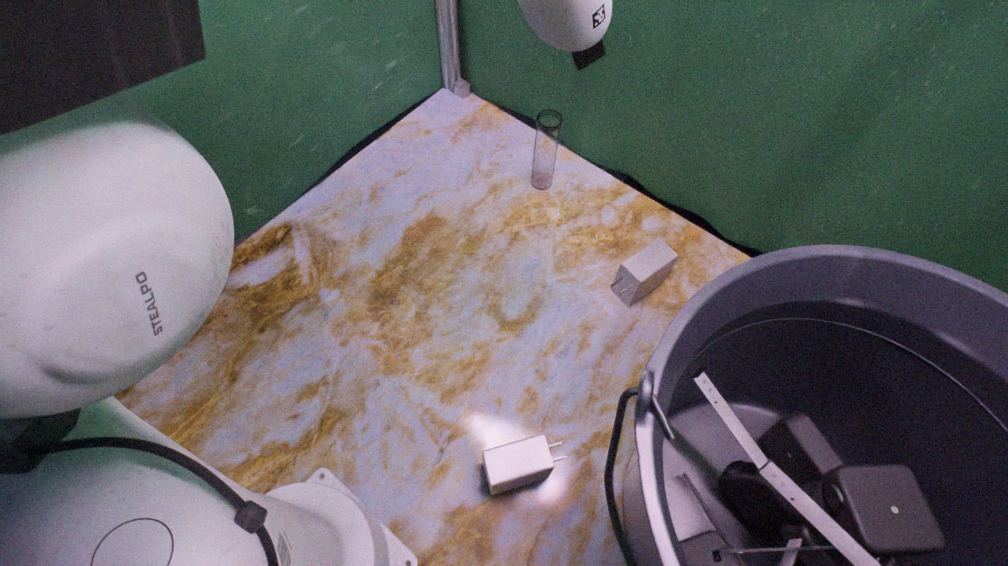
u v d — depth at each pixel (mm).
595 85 612
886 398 443
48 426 238
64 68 88
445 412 538
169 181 118
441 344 575
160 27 102
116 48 95
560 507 494
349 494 493
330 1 560
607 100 620
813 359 458
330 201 672
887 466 400
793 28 446
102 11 90
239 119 541
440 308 597
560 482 505
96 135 103
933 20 381
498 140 728
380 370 560
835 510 400
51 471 239
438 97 769
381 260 628
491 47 690
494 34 671
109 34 93
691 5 490
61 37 86
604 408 542
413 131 735
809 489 419
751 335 430
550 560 472
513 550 476
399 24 649
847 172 503
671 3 497
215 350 569
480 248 638
